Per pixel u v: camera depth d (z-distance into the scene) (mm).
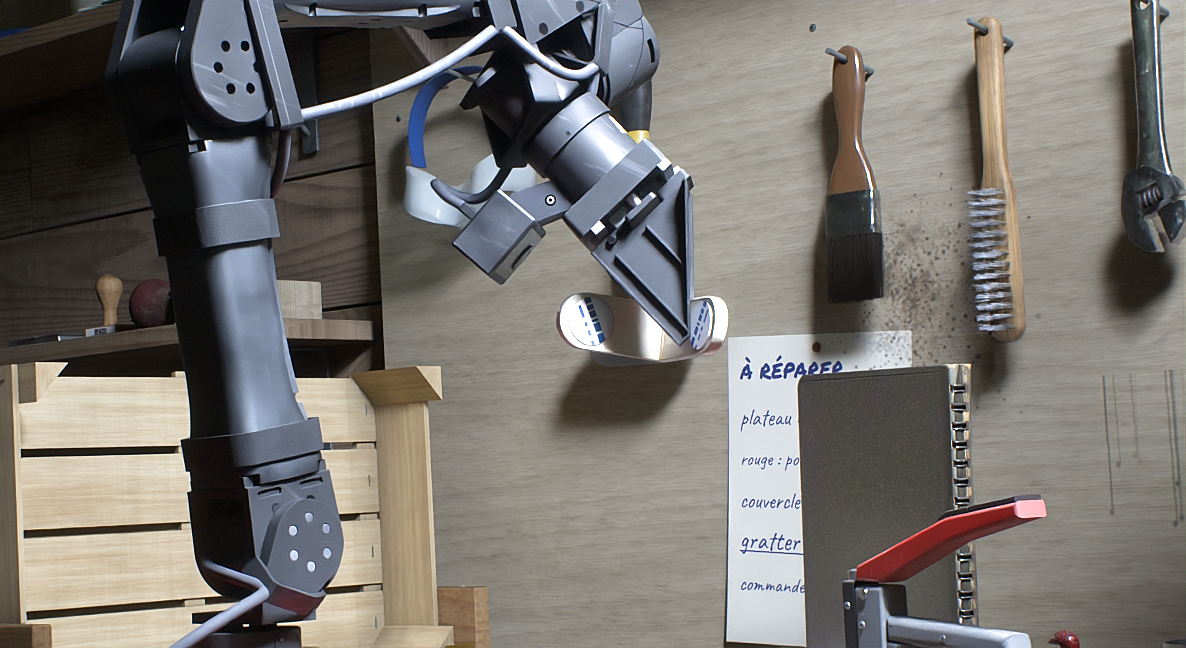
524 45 1402
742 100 2114
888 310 1998
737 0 2119
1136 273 1832
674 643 2164
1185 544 1799
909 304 1981
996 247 1874
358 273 2527
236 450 1254
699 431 2145
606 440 2227
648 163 1402
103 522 2118
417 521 2325
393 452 2351
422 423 2321
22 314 2983
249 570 1251
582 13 1487
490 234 1431
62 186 2923
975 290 1936
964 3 1947
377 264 2505
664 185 1424
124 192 2830
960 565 1550
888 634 1443
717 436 2130
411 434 2332
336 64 2556
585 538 2245
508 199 1431
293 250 2605
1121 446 1839
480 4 1402
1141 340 1828
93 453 2872
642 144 1403
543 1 1424
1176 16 1810
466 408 2363
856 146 1971
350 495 2338
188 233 1260
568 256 2265
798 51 2069
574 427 2257
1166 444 1812
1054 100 1885
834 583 1667
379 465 2366
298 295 2473
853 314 2024
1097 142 1857
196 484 1286
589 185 1432
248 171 1268
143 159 1278
